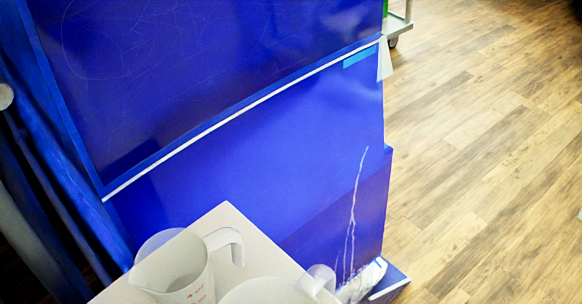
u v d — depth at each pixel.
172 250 0.461
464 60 2.203
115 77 0.385
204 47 0.438
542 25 2.499
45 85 0.346
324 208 0.820
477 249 1.574
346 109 0.685
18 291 1.467
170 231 0.576
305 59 0.556
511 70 2.177
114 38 0.357
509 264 1.543
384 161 0.869
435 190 1.713
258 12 0.455
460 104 1.997
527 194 1.715
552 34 2.442
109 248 0.900
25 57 0.370
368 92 0.695
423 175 1.753
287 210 0.742
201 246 0.464
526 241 1.596
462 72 2.140
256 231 0.474
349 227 0.934
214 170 0.569
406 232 1.608
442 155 1.814
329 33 0.553
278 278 0.445
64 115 0.368
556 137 1.905
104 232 0.736
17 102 1.018
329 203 0.822
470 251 1.570
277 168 0.658
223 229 0.475
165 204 0.542
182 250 0.461
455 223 1.632
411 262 1.544
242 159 0.594
